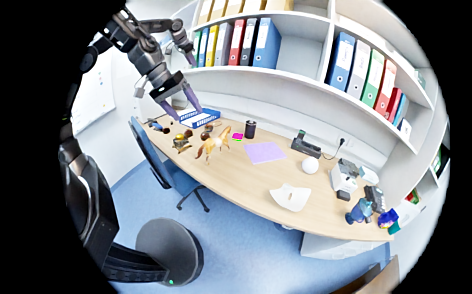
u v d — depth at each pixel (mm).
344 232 292
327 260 599
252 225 944
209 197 1113
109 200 93
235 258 651
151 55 109
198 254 487
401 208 231
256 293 382
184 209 919
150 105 740
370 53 181
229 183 460
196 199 1053
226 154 612
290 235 879
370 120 518
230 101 908
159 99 219
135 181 923
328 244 439
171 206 892
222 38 416
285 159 658
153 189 961
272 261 655
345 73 307
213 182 448
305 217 367
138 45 64
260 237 849
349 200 416
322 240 523
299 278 490
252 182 485
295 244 797
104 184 99
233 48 441
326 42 292
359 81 288
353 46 206
